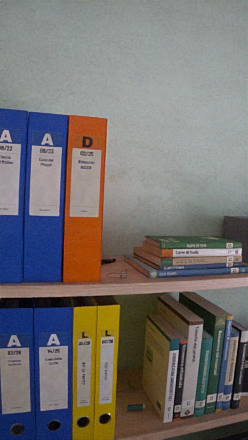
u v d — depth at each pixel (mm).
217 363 748
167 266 694
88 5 856
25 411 597
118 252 940
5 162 564
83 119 602
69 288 600
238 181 1043
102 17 871
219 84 997
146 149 941
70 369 618
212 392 752
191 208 999
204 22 966
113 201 924
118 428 693
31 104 836
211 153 1006
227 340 748
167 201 973
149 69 925
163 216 973
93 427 642
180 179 980
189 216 999
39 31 824
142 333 983
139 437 672
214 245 737
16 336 583
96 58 876
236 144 1031
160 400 742
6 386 583
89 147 610
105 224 922
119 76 900
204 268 730
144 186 948
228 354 760
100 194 624
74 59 858
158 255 717
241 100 1026
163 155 958
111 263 825
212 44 980
